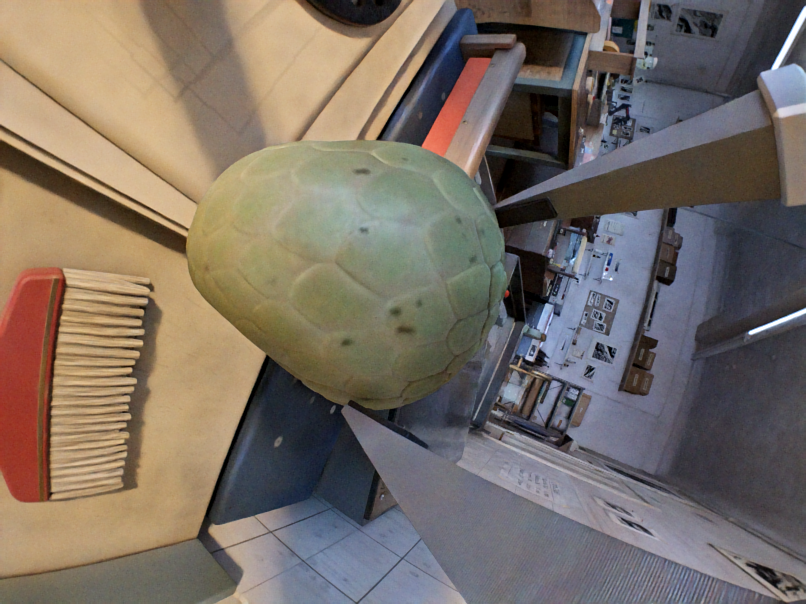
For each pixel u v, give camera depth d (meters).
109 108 0.114
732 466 2.787
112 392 0.160
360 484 0.436
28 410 0.117
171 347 0.206
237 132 0.179
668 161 0.070
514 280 1.370
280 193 0.070
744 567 0.821
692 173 0.068
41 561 0.136
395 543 0.482
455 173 0.090
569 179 0.099
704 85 5.475
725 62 4.699
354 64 0.232
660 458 4.436
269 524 0.396
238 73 0.162
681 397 4.569
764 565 0.898
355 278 0.072
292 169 0.073
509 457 1.657
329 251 0.070
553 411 5.395
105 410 0.158
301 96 0.206
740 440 2.837
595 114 3.565
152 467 0.212
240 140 0.183
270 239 0.069
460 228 0.079
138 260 0.170
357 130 0.267
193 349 0.223
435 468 0.058
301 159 0.075
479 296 0.087
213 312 0.230
